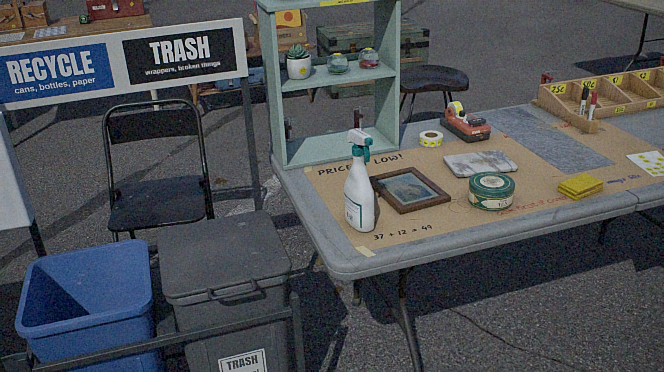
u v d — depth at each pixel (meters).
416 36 4.488
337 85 4.514
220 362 1.589
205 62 1.635
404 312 1.844
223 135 4.010
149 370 1.526
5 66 1.474
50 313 1.645
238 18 1.610
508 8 7.255
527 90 4.574
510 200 1.589
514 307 2.335
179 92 4.860
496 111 2.228
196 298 1.448
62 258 1.625
